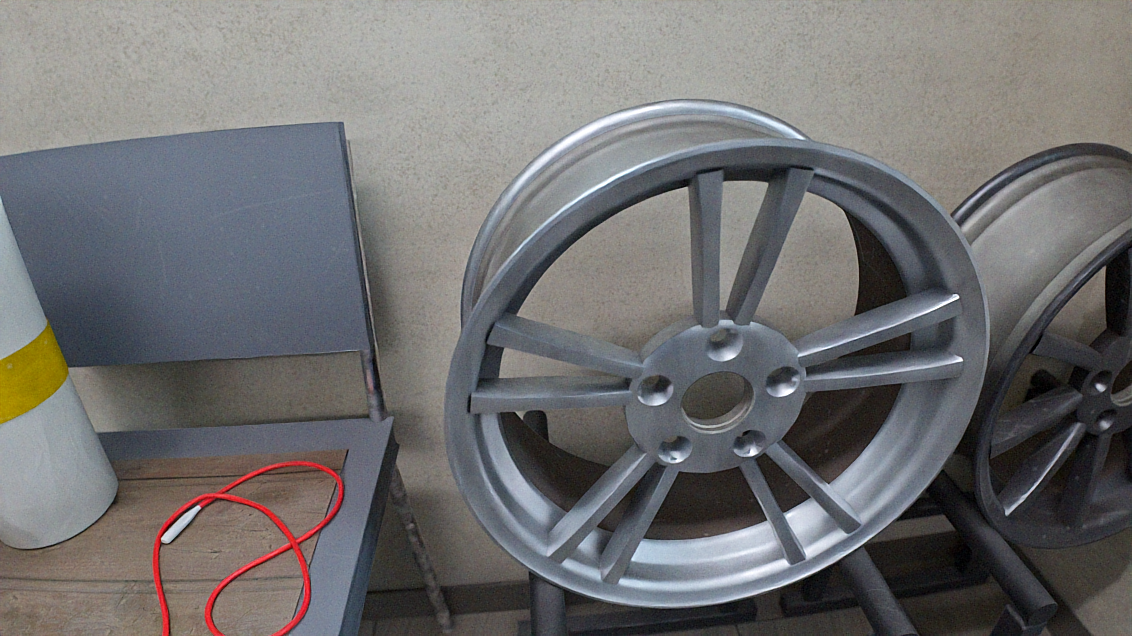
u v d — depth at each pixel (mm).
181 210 591
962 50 672
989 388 532
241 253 611
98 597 480
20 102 593
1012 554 553
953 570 1035
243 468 636
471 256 579
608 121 531
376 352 692
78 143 623
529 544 526
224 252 609
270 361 775
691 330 468
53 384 508
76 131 617
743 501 636
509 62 638
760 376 493
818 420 658
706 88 670
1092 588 855
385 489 663
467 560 977
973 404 492
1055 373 921
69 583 490
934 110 703
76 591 483
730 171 420
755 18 639
